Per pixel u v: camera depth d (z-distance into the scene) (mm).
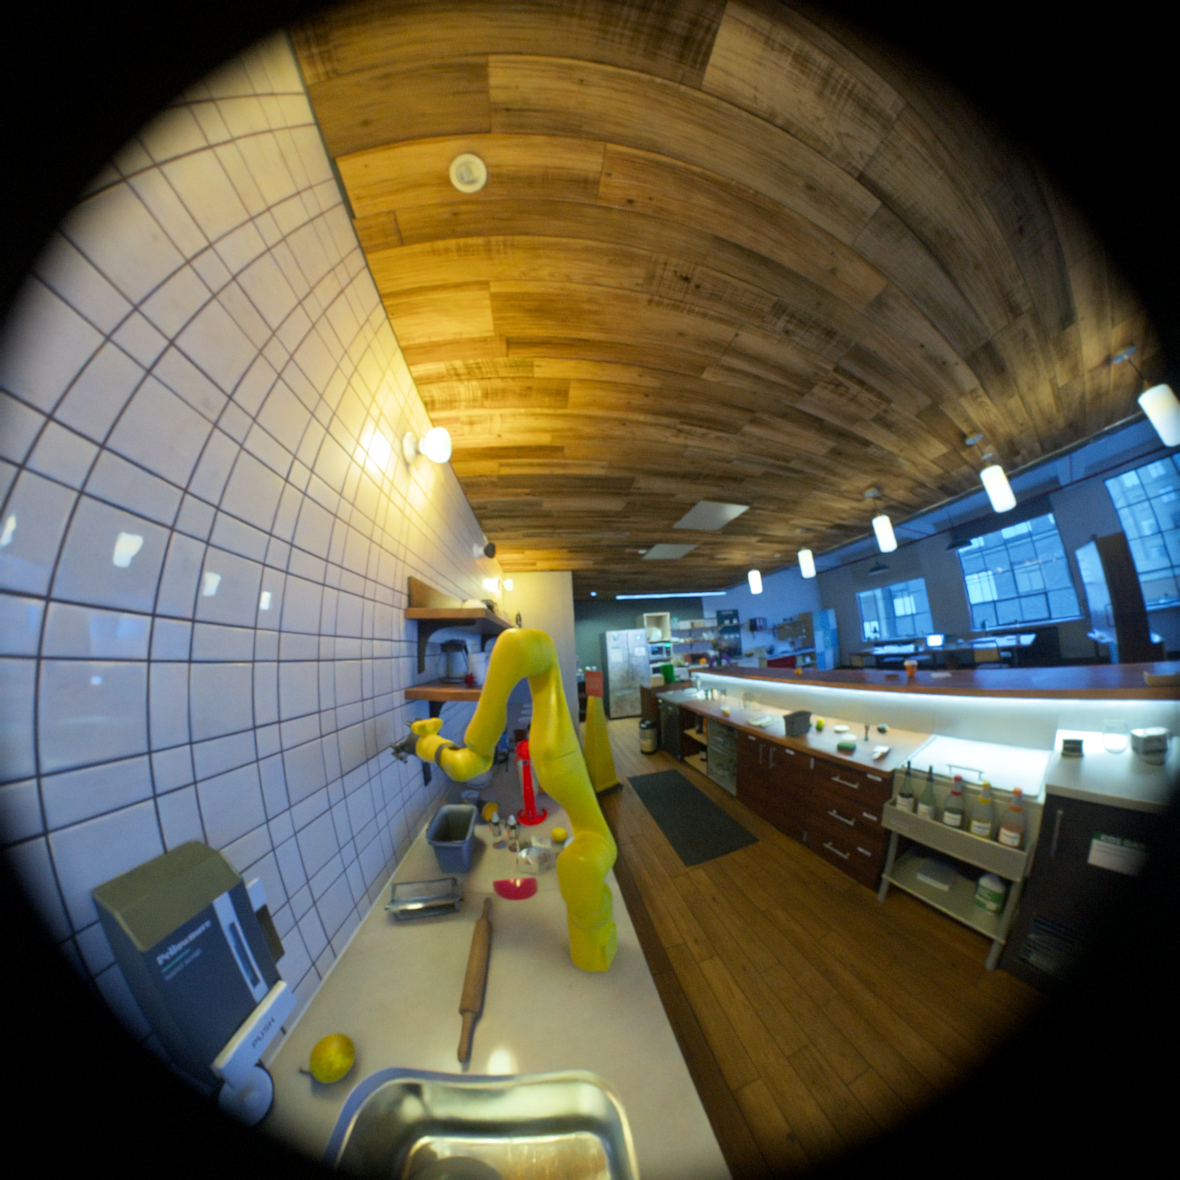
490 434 1180
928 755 667
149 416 103
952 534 3197
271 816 242
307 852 280
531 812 851
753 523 2304
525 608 3521
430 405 946
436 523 1212
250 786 225
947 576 3378
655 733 3369
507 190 294
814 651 6205
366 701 606
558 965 296
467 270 474
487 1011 189
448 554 1398
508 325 667
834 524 2248
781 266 416
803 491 1689
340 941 238
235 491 251
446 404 959
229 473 236
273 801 256
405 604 898
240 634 268
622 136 191
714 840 1450
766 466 1435
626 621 6255
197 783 149
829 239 299
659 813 1929
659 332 705
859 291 397
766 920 716
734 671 2981
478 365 807
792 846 1162
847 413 906
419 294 509
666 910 939
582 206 344
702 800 2013
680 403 1026
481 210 331
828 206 226
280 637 353
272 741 293
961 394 549
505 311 617
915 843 634
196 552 196
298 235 183
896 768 716
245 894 111
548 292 571
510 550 2807
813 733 1382
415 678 931
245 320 179
